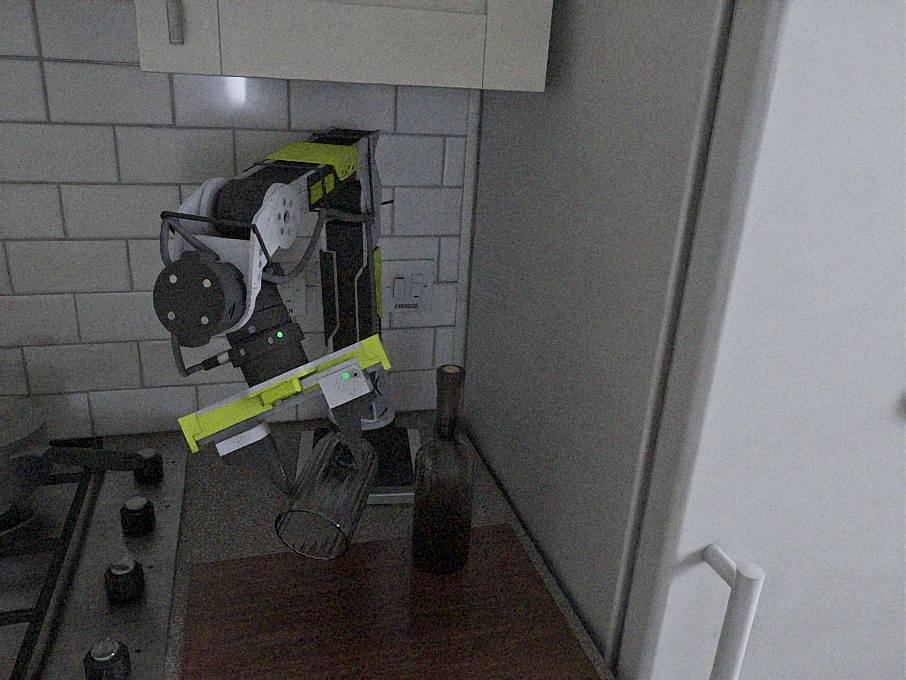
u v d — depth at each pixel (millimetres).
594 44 710
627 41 651
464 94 1053
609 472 724
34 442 852
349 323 905
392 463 1005
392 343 1165
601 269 719
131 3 896
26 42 881
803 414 614
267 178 648
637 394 664
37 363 1020
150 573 804
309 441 1079
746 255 536
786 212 533
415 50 701
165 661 694
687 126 570
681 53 573
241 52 659
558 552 857
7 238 953
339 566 837
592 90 719
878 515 691
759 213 526
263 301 603
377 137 830
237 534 887
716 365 567
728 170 525
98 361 1044
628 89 653
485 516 952
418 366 1194
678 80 579
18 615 681
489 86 734
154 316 1043
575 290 778
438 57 709
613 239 693
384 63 697
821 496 658
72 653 693
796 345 583
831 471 650
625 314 678
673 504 619
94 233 980
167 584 789
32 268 974
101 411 1071
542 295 865
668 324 618
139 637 716
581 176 751
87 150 941
